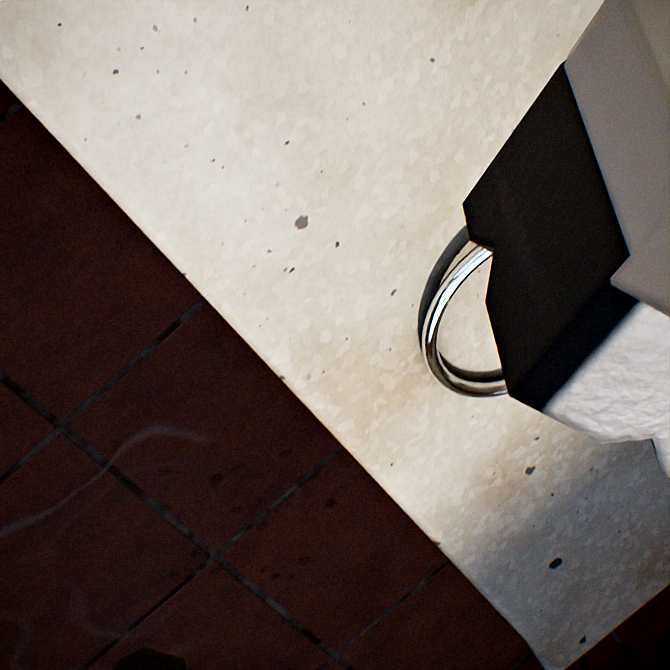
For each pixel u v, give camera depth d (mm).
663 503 544
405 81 380
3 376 1447
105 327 1461
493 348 455
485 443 481
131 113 353
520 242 76
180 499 1651
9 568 1606
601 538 542
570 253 72
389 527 1832
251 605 1814
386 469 469
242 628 1833
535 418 484
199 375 1550
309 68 366
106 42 339
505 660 2123
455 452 478
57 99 343
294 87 367
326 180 389
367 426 453
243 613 1817
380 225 406
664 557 567
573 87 77
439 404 461
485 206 81
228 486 1670
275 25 354
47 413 1498
